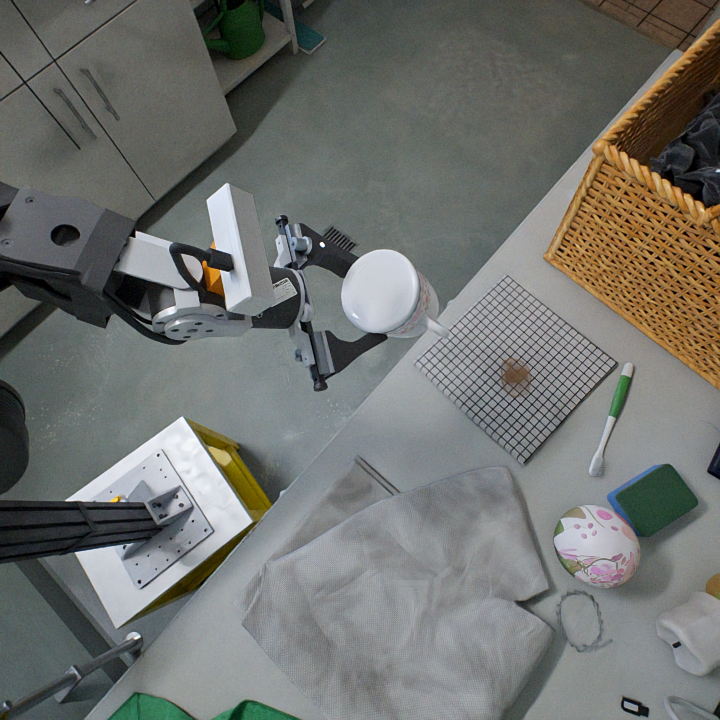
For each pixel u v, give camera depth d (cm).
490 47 211.4
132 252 33.0
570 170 83.1
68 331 174.4
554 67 206.8
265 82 208.7
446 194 188.2
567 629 61.3
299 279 41.0
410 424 70.1
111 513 86.1
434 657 58.1
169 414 163.7
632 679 59.4
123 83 140.7
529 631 56.9
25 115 125.7
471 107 201.3
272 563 62.9
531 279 76.8
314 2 223.0
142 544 104.8
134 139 155.6
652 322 70.2
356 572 62.4
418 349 73.7
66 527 71.3
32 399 166.7
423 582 61.8
